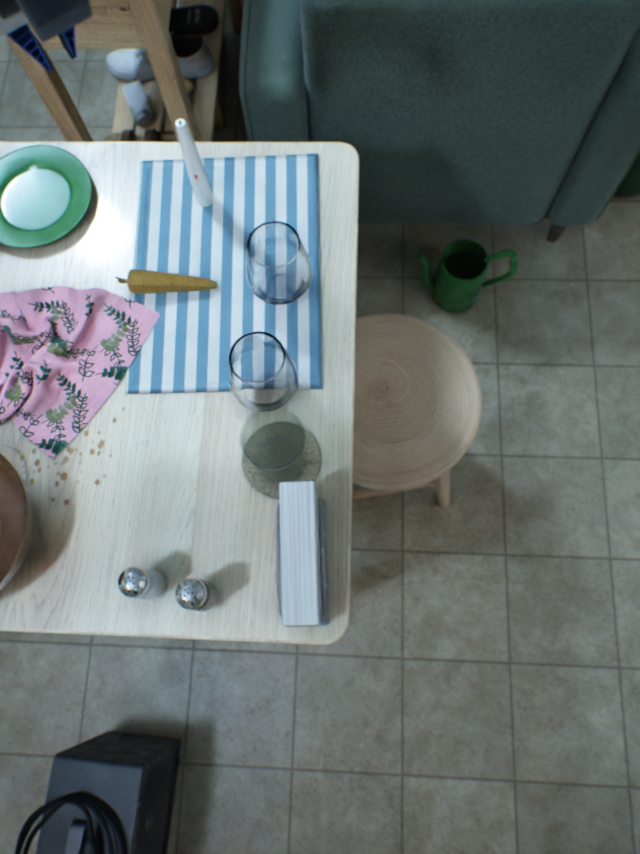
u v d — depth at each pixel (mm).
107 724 1488
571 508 1572
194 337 930
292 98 1247
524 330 1702
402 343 1217
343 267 951
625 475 1588
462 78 1184
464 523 1574
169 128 1655
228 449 885
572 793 1407
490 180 1439
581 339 1688
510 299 1728
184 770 1454
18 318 931
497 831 1394
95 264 971
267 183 994
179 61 1644
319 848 1401
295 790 1433
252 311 937
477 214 1564
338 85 1209
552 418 1635
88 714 1495
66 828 1165
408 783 1427
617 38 1092
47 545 860
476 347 1695
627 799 1400
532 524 1566
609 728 1439
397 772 1434
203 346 925
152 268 963
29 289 965
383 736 1455
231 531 854
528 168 1398
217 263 960
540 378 1665
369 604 1533
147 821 1370
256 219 977
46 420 906
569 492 1583
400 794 1422
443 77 1183
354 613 1529
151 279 926
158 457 886
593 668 1473
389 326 1227
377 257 1779
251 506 862
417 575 1546
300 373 908
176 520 861
